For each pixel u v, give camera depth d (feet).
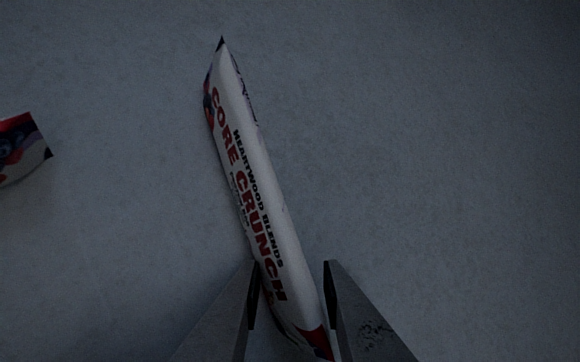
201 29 0.673
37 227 0.472
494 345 0.743
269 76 0.706
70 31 0.568
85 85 0.553
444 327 0.702
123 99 0.571
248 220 0.523
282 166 0.657
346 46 0.824
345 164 0.719
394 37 0.909
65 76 0.544
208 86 0.564
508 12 1.215
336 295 0.433
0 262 0.445
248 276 0.483
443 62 0.966
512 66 1.117
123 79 0.581
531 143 1.030
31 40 0.539
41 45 0.543
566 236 0.966
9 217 0.463
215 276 0.550
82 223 0.496
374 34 0.879
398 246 0.714
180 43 0.645
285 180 0.651
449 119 0.902
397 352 0.326
